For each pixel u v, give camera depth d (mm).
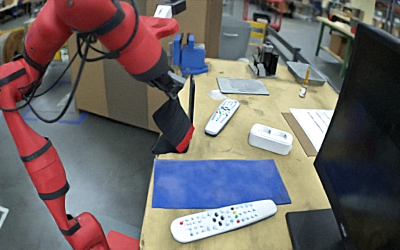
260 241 421
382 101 271
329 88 1060
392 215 222
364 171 307
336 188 383
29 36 293
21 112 2079
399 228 200
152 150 613
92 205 1319
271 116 803
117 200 1377
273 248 407
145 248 398
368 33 295
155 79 448
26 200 1245
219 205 493
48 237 1071
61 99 2330
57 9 230
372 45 288
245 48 2642
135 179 1535
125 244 835
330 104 918
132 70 388
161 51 400
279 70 1180
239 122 760
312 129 746
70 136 1839
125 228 908
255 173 574
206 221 432
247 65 1193
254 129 660
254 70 1098
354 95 348
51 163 468
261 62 1106
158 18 401
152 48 372
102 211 1294
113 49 337
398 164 228
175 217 462
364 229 276
